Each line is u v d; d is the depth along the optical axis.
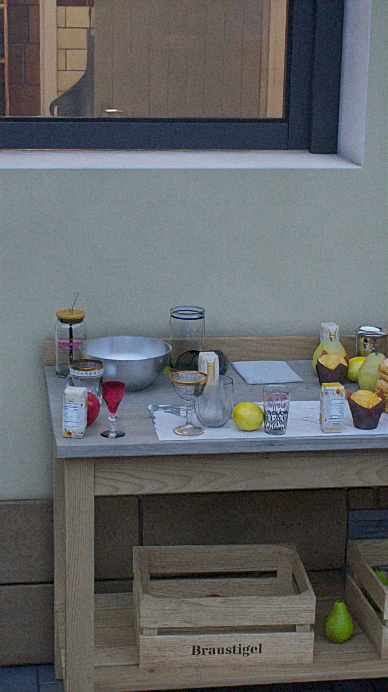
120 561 3.495
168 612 3.062
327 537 3.562
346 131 3.466
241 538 3.527
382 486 3.567
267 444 2.820
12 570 3.458
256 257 3.354
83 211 3.262
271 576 3.569
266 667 3.109
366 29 3.266
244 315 3.389
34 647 3.522
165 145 3.527
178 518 3.488
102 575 3.498
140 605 3.051
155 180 3.267
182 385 2.782
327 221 3.356
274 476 2.890
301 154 3.540
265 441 2.817
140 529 3.500
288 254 3.364
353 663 3.136
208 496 3.485
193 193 3.289
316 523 3.547
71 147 3.494
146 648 3.080
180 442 2.791
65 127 3.478
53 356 3.306
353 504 3.547
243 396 3.099
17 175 3.216
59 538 3.377
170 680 3.043
